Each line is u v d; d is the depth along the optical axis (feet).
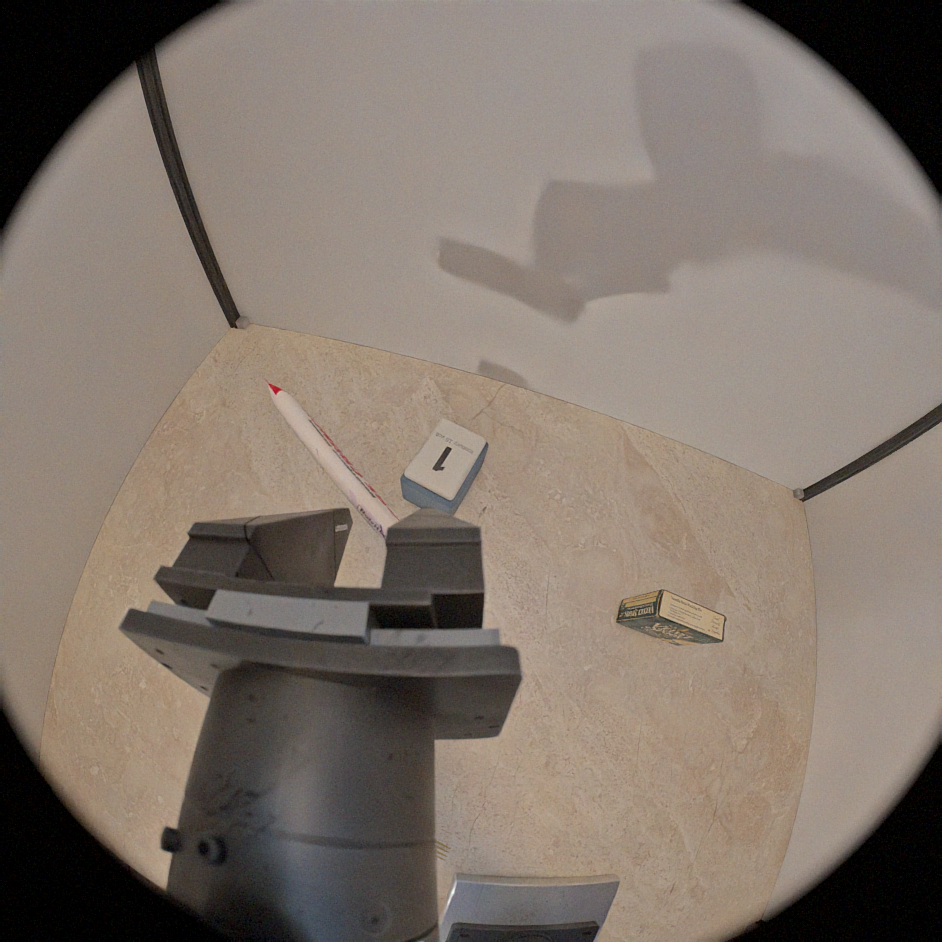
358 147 0.821
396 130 0.762
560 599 1.307
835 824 0.577
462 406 1.654
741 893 0.611
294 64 0.528
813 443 1.409
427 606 0.225
